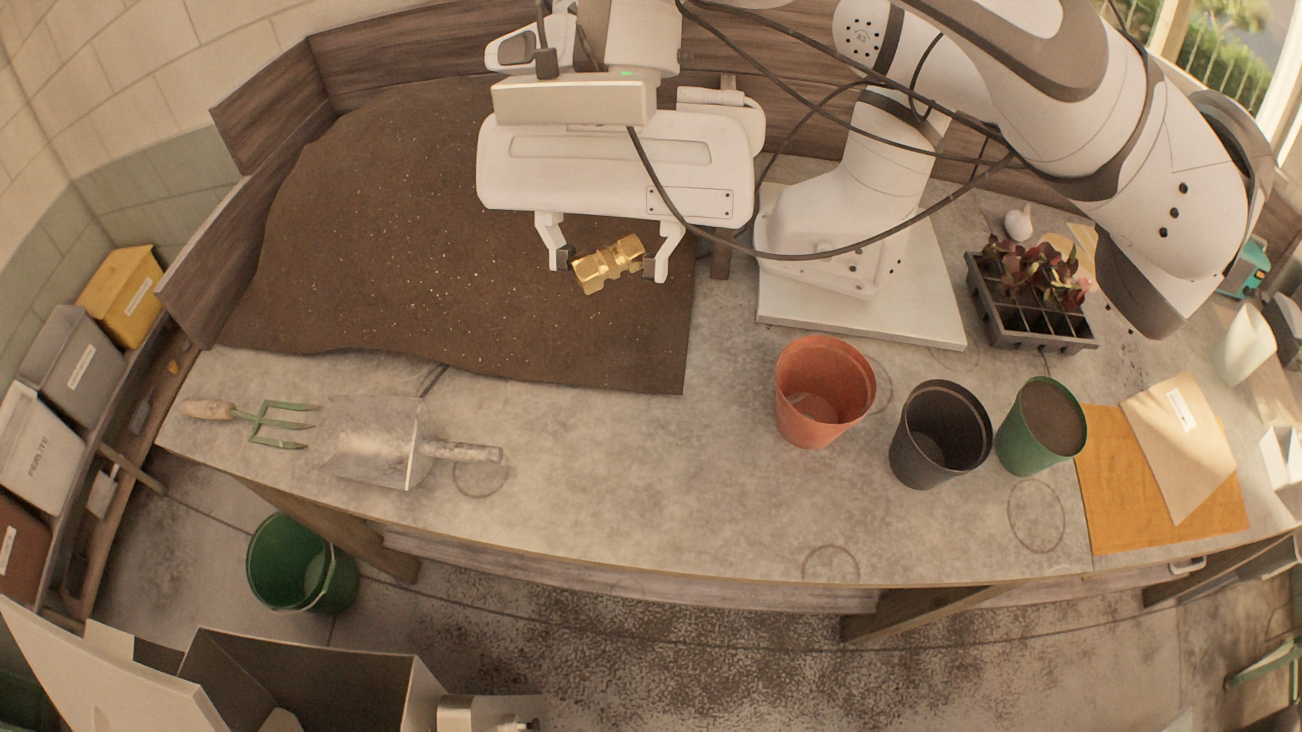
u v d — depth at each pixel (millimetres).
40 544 797
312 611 1116
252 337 645
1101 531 421
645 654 1181
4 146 670
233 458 541
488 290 547
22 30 480
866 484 496
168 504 1418
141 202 1163
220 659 637
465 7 687
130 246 1368
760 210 729
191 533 1356
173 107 868
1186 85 485
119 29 634
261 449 548
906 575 435
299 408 579
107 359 1160
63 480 943
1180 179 142
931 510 471
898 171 500
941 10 149
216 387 610
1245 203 124
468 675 1151
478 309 552
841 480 501
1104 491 449
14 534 685
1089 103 149
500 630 1226
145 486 1458
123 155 988
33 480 805
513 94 255
